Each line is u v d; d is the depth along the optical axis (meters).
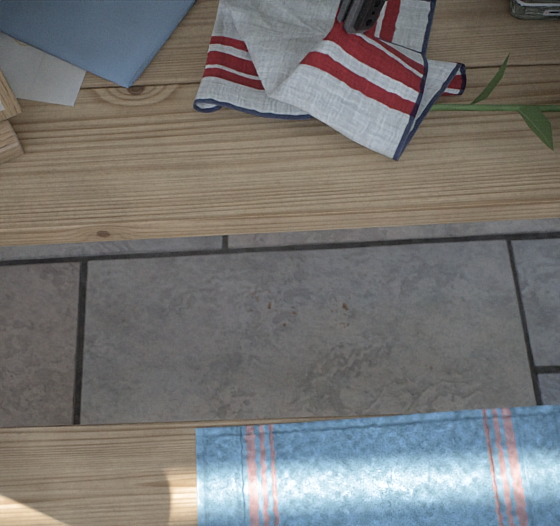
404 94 0.553
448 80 0.573
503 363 1.300
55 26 0.618
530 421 0.785
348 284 1.362
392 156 0.560
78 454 0.788
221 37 0.609
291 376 1.300
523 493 0.758
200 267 1.381
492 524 0.748
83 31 0.616
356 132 0.557
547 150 0.570
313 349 1.317
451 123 0.581
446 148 0.573
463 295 1.349
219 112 0.590
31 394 1.299
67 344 1.331
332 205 0.556
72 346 1.330
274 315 1.343
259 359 1.313
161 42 0.609
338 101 0.551
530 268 1.366
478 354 1.307
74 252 1.399
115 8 0.625
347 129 0.558
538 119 0.545
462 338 1.319
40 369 1.315
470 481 0.764
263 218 0.557
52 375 1.311
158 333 1.335
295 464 0.774
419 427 0.786
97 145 0.581
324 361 1.309
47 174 0.572
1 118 0.567
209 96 0.573
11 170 0.574
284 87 0.554
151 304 1.356
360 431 0.786
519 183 0.560
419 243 1.395
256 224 0.565
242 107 0.574
